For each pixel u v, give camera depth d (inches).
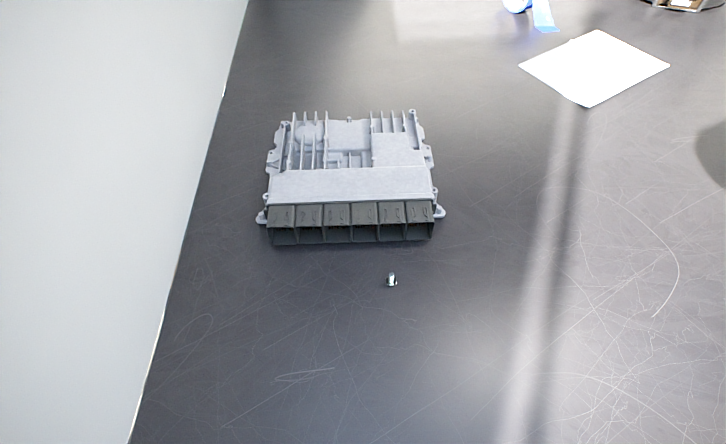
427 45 29.16
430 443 13.86
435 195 18.91
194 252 18.61
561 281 17.61
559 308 16.84
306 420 14.32
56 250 11.02
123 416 13.73
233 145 22.92
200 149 21.65
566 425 14.17
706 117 24.13
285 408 14.56
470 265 18.13
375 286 17.52
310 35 30.07
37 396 10.25
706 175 21.32
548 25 30.68
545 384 15.01
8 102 9.79
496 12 32.03
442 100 25.30
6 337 9.44
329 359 15.63
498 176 21.38
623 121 24.00
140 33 15.96
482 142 22.97
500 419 14.30
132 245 14.70
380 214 17.85
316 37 29.89
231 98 25.53
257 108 24.91
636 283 17.52
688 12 31.57
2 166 9.53
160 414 14.46
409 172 19.35
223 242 18.94
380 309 16.88
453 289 17.41
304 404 14.64
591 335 16.13
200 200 20.49
